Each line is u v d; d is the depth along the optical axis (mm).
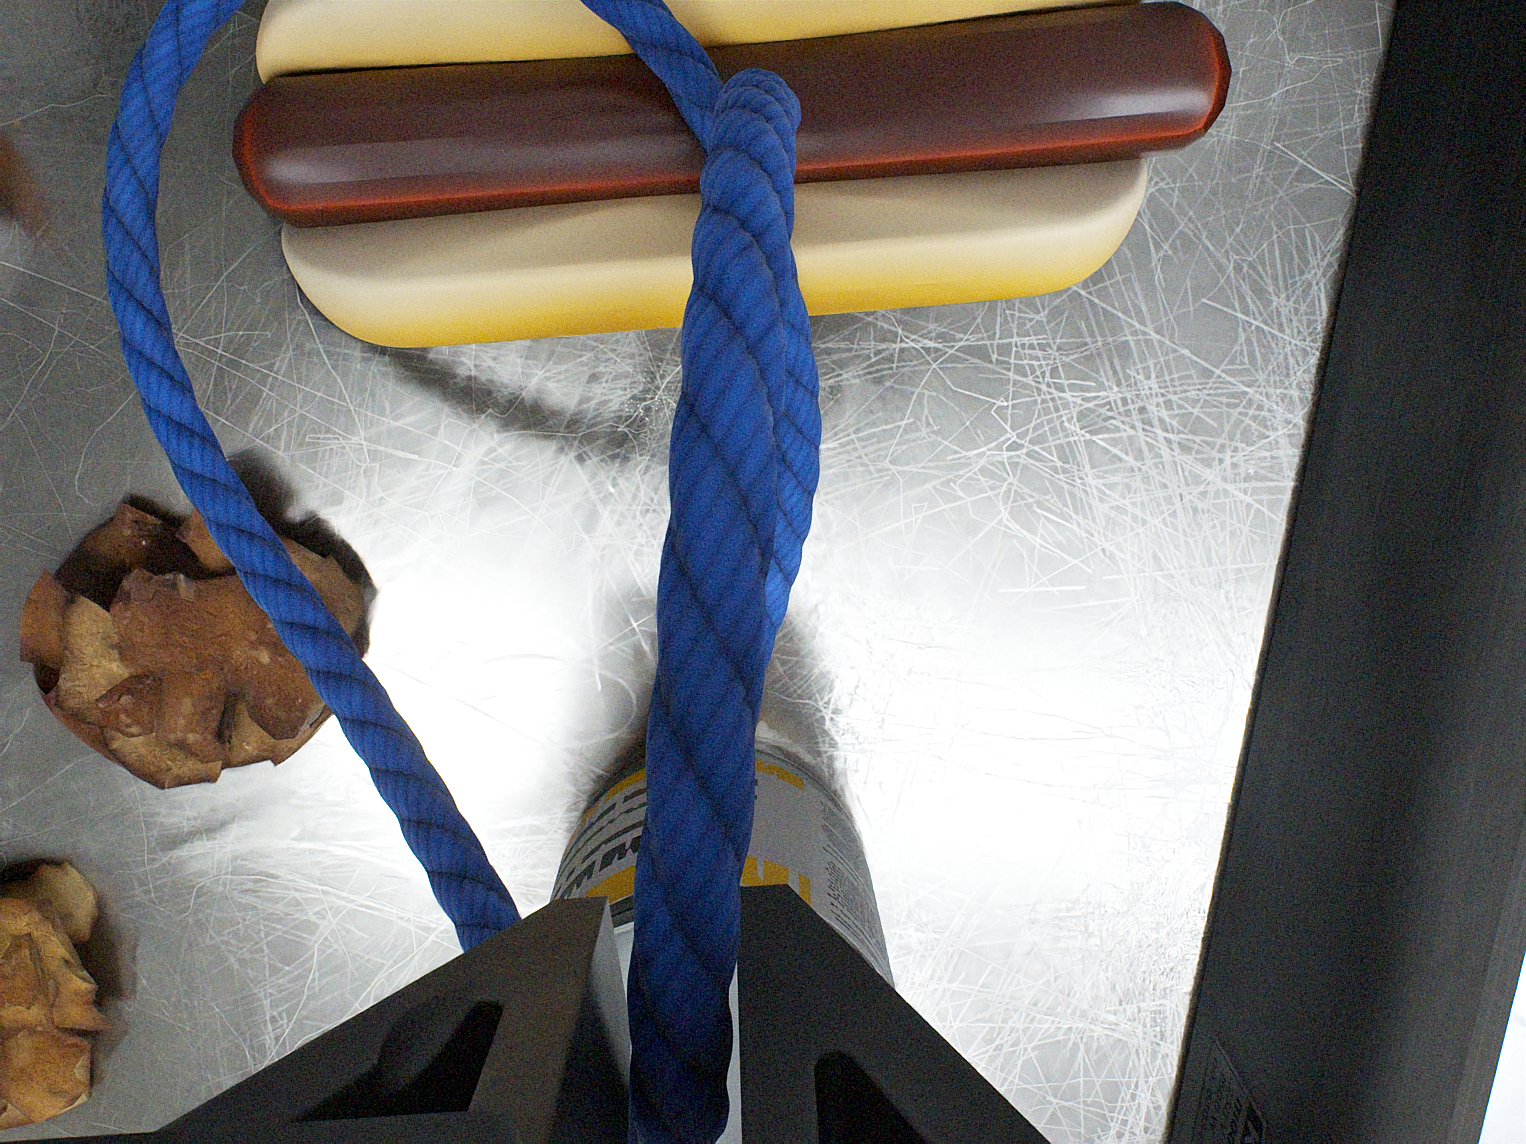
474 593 306
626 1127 128
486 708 310
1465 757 275
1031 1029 325
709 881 112
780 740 312
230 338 295
